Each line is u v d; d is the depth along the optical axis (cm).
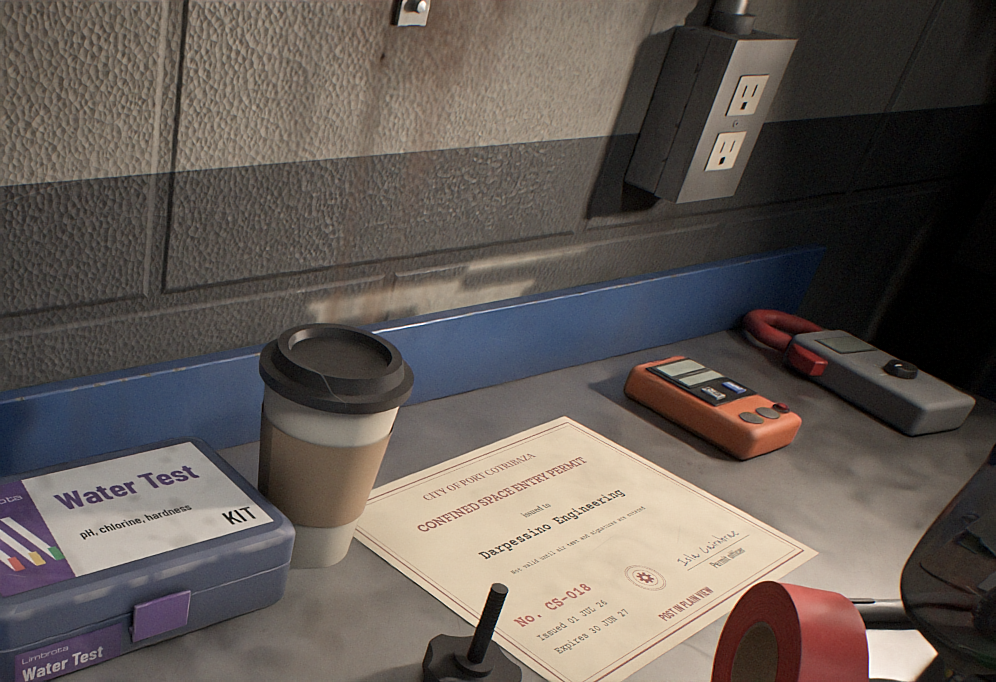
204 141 60.9
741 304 100.5
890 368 88.6
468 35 66.6
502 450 77.7
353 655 57.2
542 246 82.5
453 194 74.1
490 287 82.0
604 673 57.9
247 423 73.7
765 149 91.0
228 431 73.2
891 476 80.3
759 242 99.2
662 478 76.5
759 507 74.5
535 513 70.9
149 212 61.7
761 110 78.5
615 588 64.6
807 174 96.8
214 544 55.1
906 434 86.3
